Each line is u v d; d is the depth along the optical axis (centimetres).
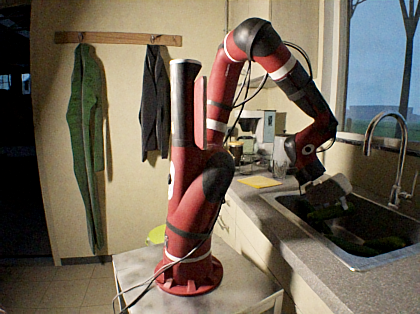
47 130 163.7
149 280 66.9
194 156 61.4
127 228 192.1
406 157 87.5
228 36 73.4
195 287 62.6
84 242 184.7
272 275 77.1
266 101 203.7
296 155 84.3
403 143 80.6
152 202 193.7
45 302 141.5
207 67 185.8
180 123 59.4
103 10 159.1
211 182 60.4
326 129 78.9
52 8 149.5
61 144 168.0
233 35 68.6
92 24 159.0
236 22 175.0
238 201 96.1
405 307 37.4
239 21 168.7
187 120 59.2
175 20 173.3
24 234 225.9
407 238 74.9
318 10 131.9
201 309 56.9
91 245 171.1
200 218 60.6
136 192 188.9
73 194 176.3
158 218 197.4
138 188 188.7
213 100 79.0
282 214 79.7
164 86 172.3
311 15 131.3
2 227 234.7
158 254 80.2
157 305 57.6
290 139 86.1
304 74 69.7
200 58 183.2
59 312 135.1
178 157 61.0
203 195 60.0
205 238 62.4
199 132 53.6
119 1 160.7
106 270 182.2
